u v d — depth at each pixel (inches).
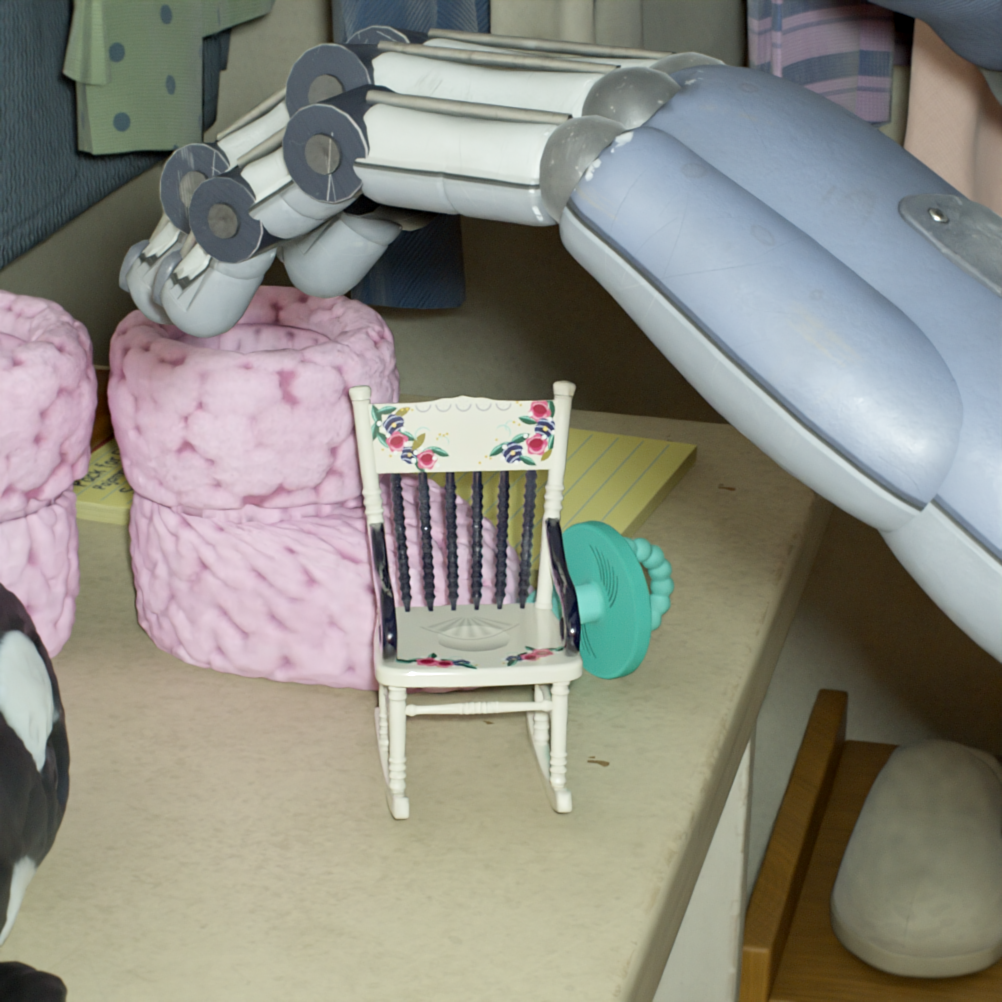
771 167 14.88
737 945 42.68
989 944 56.45
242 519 31.93
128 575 35.36
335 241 18.36
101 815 29.43
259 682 32.55
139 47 45.47
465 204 15.08
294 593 31.83
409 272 45.24
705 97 15.25
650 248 14.41
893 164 15.37
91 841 28.90
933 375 14.09
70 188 52.96
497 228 65.39
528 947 27.13
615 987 26.50
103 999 26.05
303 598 31.85
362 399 29.67
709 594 35.18
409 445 29.83
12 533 31.75
